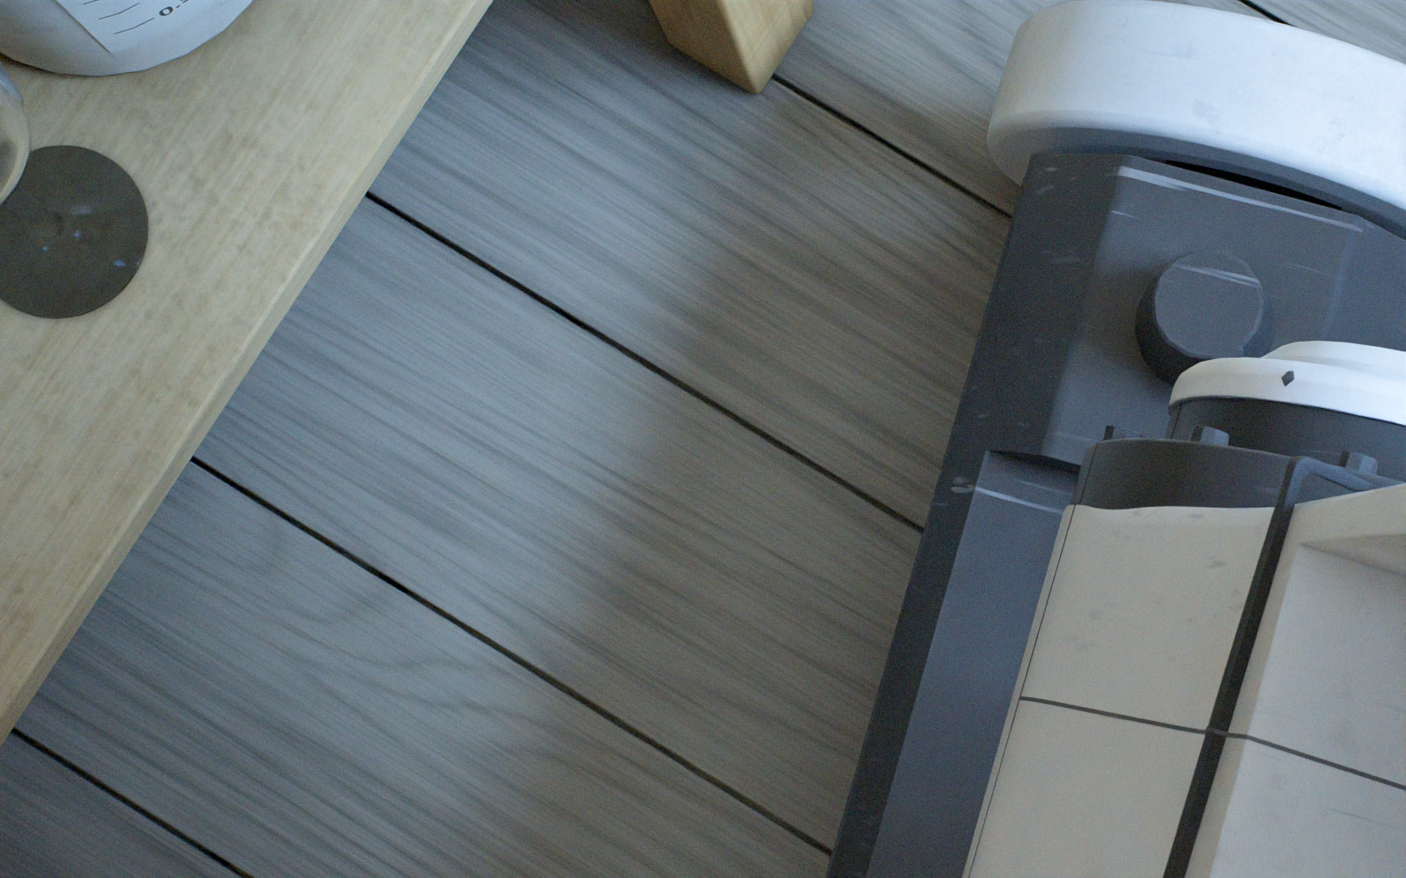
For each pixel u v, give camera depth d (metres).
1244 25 1.177
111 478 1.120
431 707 1.340
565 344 1.362
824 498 1.353
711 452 1.355
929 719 1.148
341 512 1.351
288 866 1.330
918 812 1.143
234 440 1.355
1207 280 1.111
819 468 1.364
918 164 1.382
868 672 1.342
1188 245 1.151
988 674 1.150
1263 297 1.128
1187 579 0.681
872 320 1.364
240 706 1.339
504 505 1.352
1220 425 0.724
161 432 1.123
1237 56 1.175
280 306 1.136
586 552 1.349
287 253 1.132
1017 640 1.152
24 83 1.140
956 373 1.360
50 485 1.120
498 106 1.376
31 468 1.121
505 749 1.337
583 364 1.360
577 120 1.375
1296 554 0.638
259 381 1.359
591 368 1.360
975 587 1.155
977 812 1.143
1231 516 0.676
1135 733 0.680
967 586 1.155
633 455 1.355
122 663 1.342
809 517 1.352
